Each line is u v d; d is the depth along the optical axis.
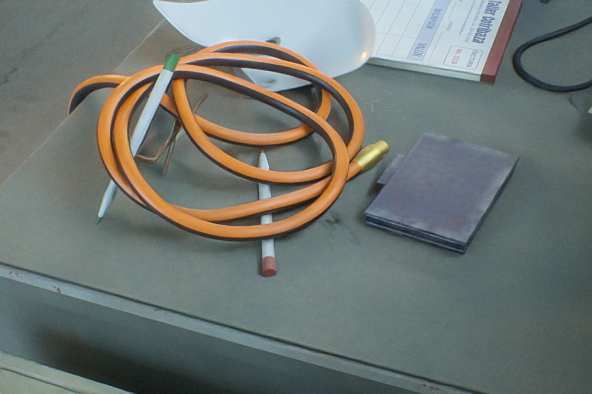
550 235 0.759
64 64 2.284
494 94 0.896
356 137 0.829
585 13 0.999
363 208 0.785
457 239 0.737
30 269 0.741
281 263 0.742
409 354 0.675
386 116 0.874
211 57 0.858
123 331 0.753
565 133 0.853
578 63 0.932
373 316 0.701
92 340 0.776
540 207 0.783
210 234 0.737
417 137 0.851
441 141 0.823
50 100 2.180
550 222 0.770
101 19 2.428
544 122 0.864
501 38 0.945
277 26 0.952
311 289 0.722
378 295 0.716
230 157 0.793
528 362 0.668
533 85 0.906
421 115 0.874
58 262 0.746
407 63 0.919
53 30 2.396
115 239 0.764
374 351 0.678
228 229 0.738
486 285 0.722
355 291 0.720
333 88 0.864
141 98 0.811
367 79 0.916
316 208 0.758
